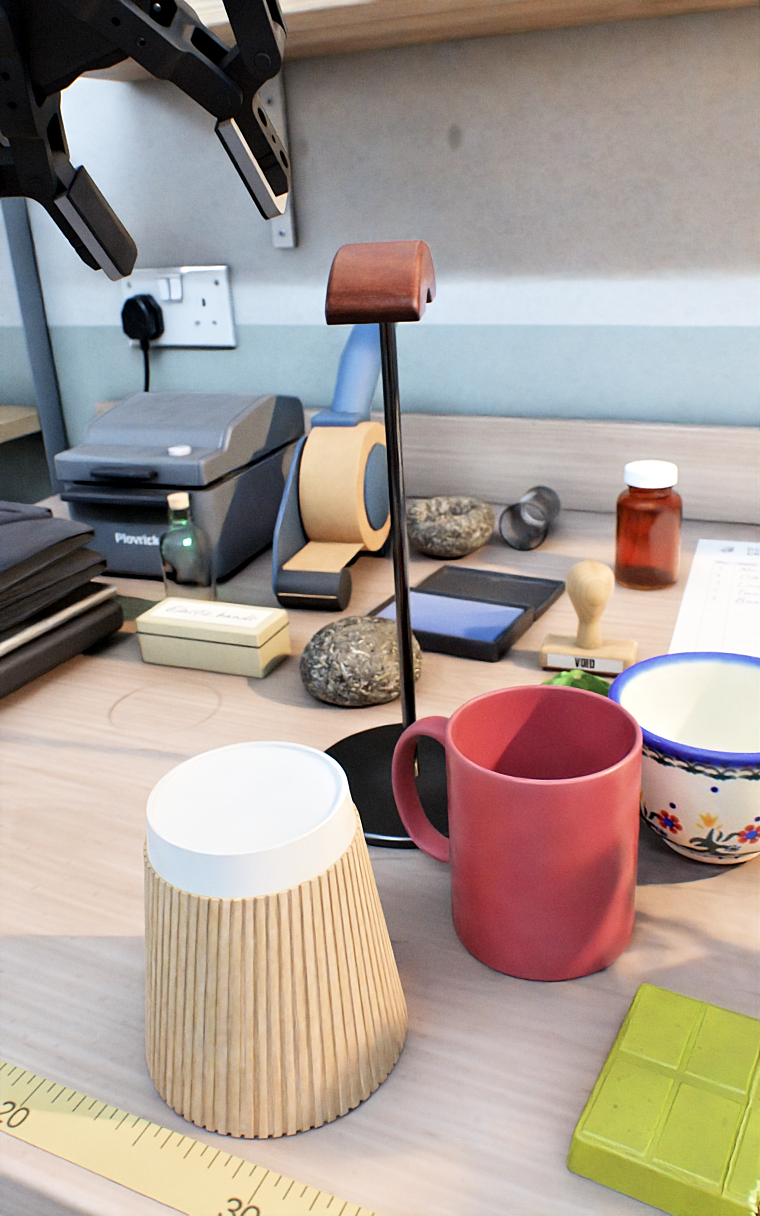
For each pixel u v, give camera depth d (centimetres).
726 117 83.4
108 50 31.0
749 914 44.3
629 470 77.5
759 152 83.3
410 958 43.0
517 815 38.4
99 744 61.6
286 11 72.3
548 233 93.1
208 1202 32.7
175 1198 32.9
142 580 88.1
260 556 92.3
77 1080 37.8
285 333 108.6
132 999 41.6
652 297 91.2
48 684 69.8
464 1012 40.0
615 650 66.0
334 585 77.5
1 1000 41.9
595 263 92.3
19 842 52.4
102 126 108.9
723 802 43.7
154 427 87.6
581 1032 38.7
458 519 85.9
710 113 83.8
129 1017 40.7
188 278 110.2
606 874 39.8
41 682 70.2
